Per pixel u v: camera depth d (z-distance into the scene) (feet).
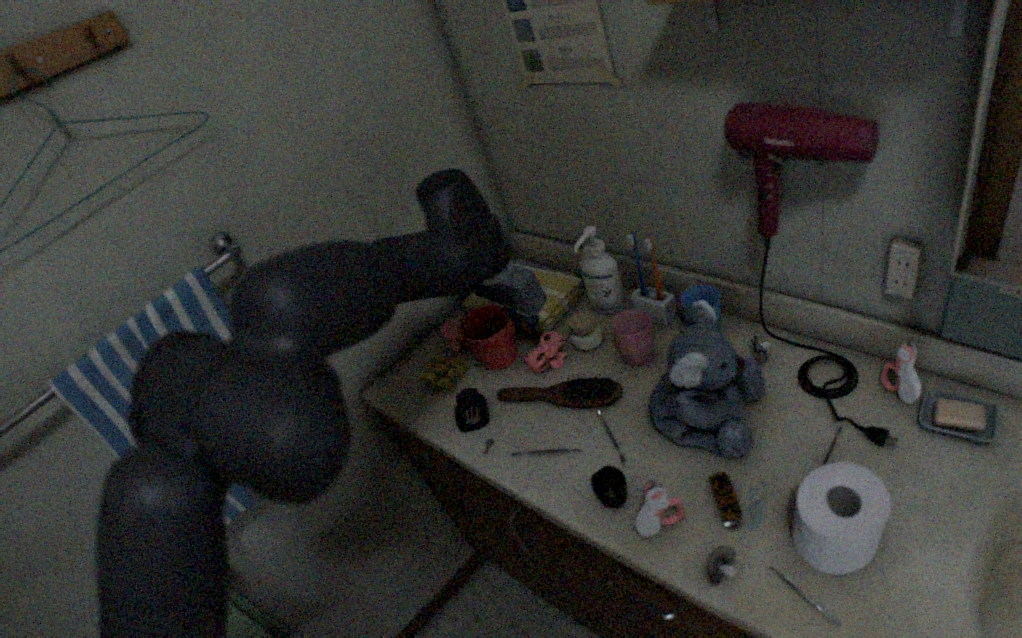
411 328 4.174
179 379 1.414
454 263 2.447
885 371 2.717
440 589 5.163
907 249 2.424
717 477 2.659
